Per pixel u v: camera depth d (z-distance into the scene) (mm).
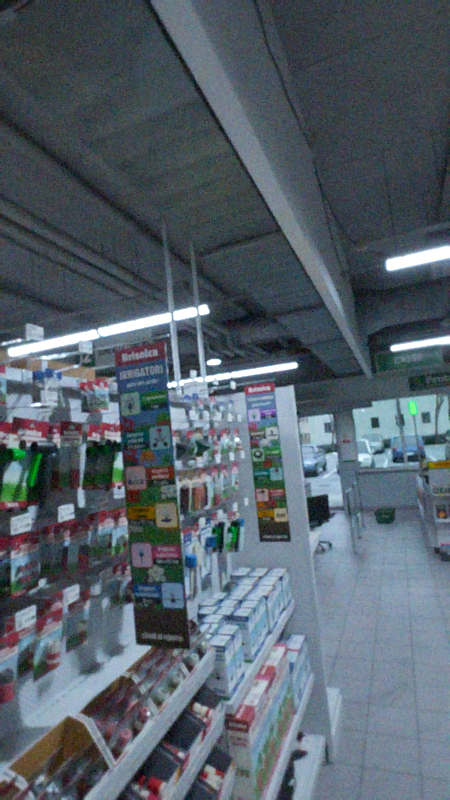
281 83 2616
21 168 3775
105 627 1589
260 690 1783
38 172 3848
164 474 1272
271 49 2425
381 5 2637
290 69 3031
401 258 3862
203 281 5720
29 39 1347
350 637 3975
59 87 1530
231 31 1610
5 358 1472
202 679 1531
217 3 1475
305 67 3026
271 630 2157
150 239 4914
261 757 1673
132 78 1522
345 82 3189
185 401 2172
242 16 1822
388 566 5923
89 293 6796
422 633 3917
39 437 1134
